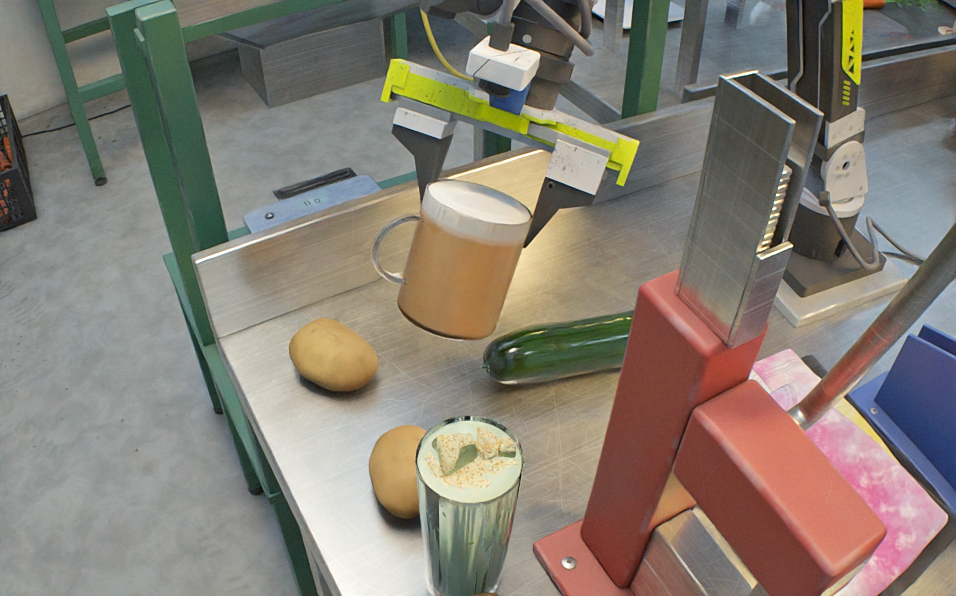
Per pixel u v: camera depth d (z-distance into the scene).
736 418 0.396
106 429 1.783
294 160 2.443
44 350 1.976
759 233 0.325
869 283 0.757
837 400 0.384
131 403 1.829
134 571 1.533
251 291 0.773
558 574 0.583
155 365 1.903
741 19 1.191
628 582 0.561
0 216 2.341
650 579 0.532
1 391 1.893
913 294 0.305
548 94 0.520
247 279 0.760
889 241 0.807
